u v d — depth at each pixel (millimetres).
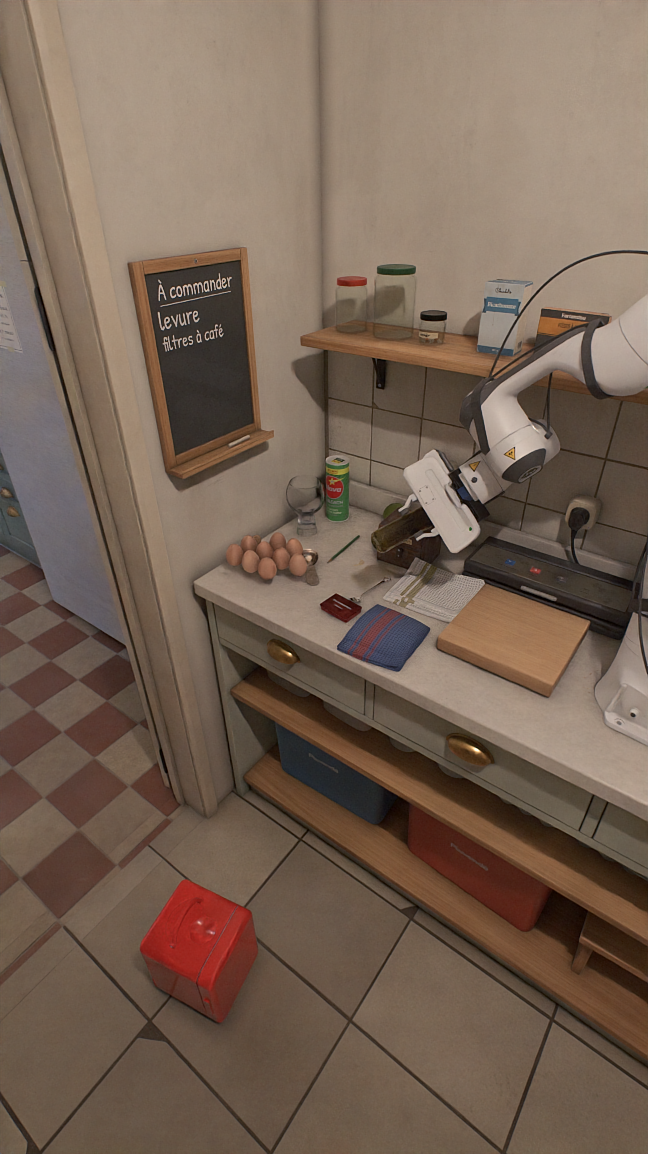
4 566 3162
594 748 1011
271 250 1319
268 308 1372
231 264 1227
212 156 1120
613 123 1005
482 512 1267
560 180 1088
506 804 1371
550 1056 1380
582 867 1245
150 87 983
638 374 832
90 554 2328
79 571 2472
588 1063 1368
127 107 964
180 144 1060
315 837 1844
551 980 1422
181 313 1169
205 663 1634
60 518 2340
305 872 1752
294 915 1651
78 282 1011
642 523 1290
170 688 1583
